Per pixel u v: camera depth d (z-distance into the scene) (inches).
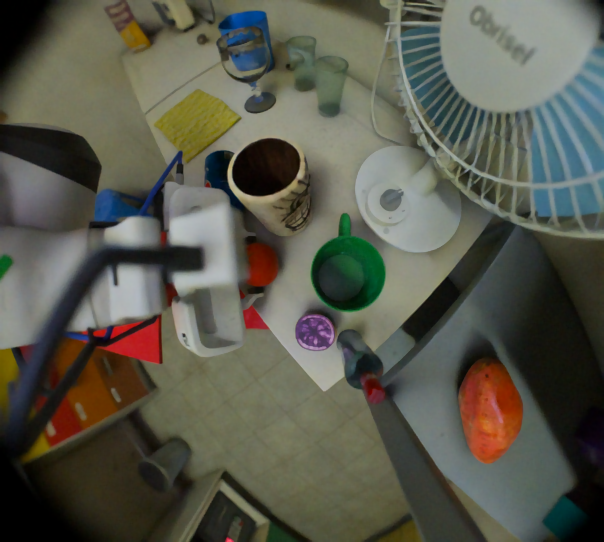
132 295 3.24
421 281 11.33
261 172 9.47
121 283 3.37
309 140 13.15
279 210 7.80
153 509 21.69
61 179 3.36
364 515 32.16
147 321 5.16
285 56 15.54
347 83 14.52
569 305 9.33
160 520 20.63
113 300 3.58
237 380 40.30
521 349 8.91
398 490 33.88
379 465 35.87
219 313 7.43
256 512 29.25
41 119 14.72
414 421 8.35
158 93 15.06
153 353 12.43
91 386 23.17
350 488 34.43
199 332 6.29
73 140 3.46
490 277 9.79
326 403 39.53
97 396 23.05
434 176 8.61
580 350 8.61
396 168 11.29
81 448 19.56
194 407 38.45
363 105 13.94
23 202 2.50
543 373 8.50
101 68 17.66
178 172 6.95
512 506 6.32
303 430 38.10
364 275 10.98
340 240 8.51
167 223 6.44
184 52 16.77
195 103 14.14
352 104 13.94
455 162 7.14
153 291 3.54
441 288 24.42
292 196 7.34
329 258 11.38
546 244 9.88
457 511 2.10
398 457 4.46
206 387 39.68
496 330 9.20
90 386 22.98
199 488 29.47
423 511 2.51
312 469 35.78
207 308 7.09
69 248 2.94
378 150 12.22
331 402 39.58
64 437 13.19
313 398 39.76
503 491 6.77
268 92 14.30
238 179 7.89
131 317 3.53
